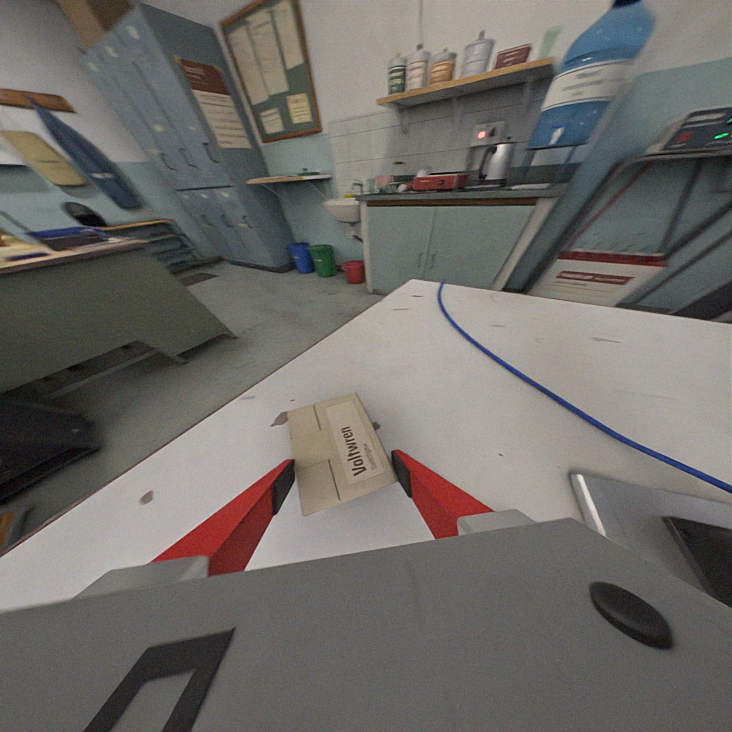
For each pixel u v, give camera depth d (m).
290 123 1.497
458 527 0.053
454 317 0.289
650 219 1.090
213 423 0.179
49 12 1.499
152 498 0.138
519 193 0.922
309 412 0.140
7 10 1.403
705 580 0.091
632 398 0.176
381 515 0.124
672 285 1.251
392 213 1.253
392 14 0.963
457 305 0.315
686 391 0.178
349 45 1.094
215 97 1.432
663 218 1.068
